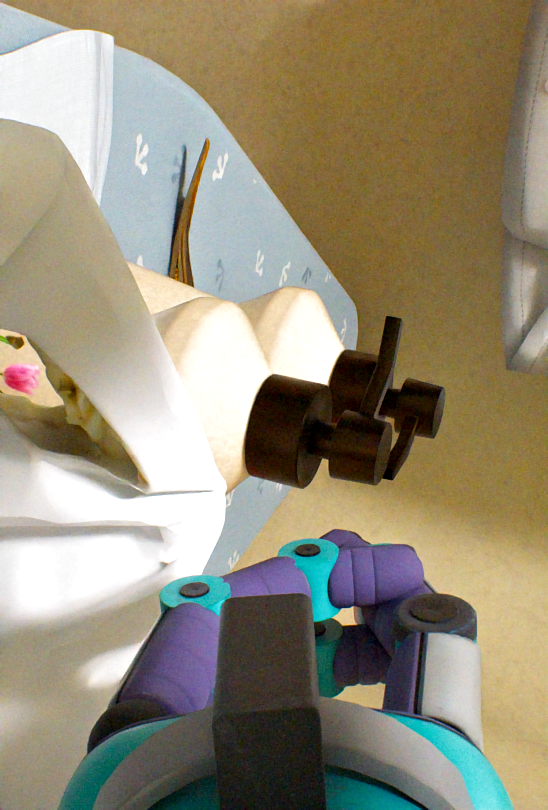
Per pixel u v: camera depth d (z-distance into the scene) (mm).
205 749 168
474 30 986
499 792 187
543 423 1002
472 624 241
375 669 260
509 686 1038
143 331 240
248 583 246
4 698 278
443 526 1041
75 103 476
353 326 972
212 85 1066
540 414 1002
